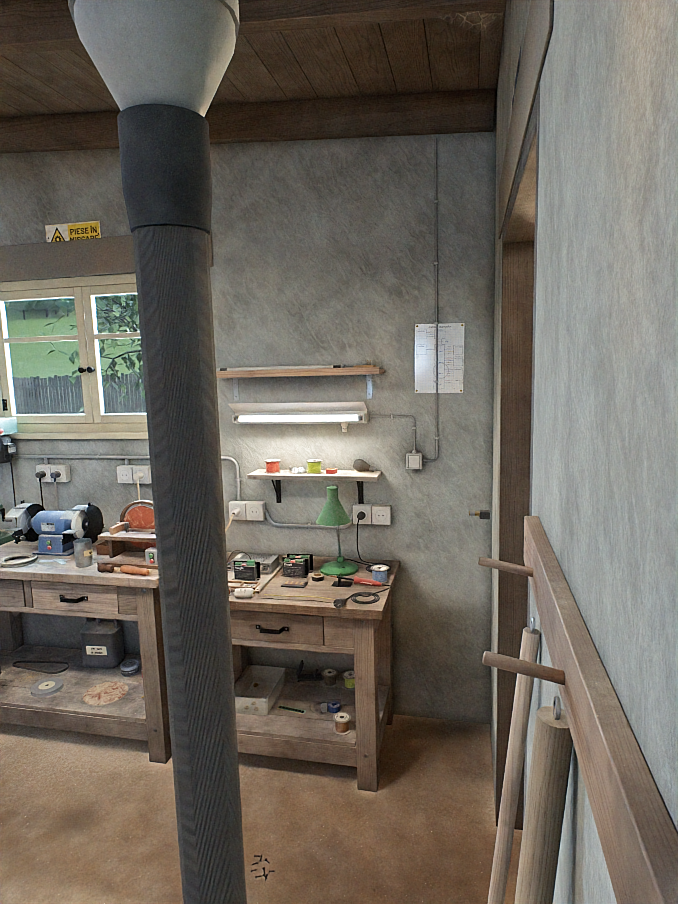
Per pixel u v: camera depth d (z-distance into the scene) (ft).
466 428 8.488
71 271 9.475
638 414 1.183
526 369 6.233
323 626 7.545
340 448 8.943
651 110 1.106
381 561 8.945
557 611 1.804
